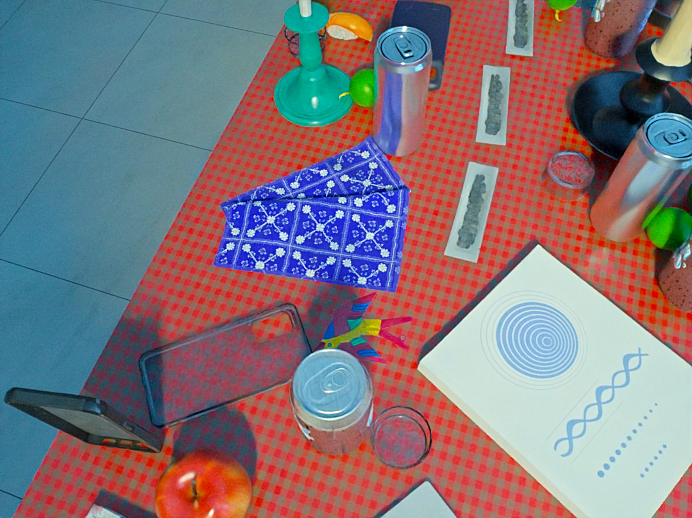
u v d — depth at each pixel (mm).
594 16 724
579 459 505
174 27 2332
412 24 774
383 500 512
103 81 2201
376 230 641
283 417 549
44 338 1709
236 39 2287
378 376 565
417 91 595
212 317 599
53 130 2092
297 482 521
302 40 652
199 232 648
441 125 711
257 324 594
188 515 443
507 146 693
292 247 631
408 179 674
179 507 446
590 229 636
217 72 2204
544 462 503
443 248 630
